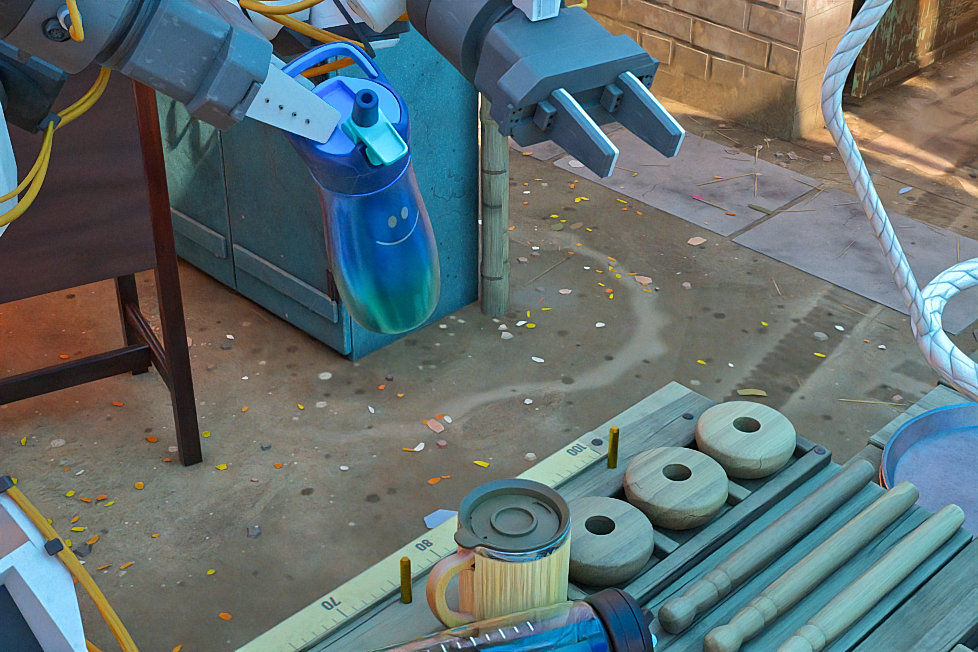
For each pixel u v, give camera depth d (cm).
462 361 288.8
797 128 382.5
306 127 81.0
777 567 116.0
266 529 243.3
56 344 293.5
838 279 318.0
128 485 253.5
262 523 244.7
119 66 75.5
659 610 108.9
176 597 228.7
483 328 299.8
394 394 278.5
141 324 268.6
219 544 239.8
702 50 392.2
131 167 225.5
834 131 51.8
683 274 320.0
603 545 111.6
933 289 59.3
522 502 106.6
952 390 156.0
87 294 311.0
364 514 246.9
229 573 233.7
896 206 349.9
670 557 114.7
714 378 284.0
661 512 116.8
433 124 278.4
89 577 122.4
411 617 110.7
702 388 280.9
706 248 330.7
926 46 413.0
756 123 387.6
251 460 260.0
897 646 108.3
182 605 227.1
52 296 310.2
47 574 120.8
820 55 376.5
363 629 109.5
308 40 124.6
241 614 225.4
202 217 306.4
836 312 306.2
